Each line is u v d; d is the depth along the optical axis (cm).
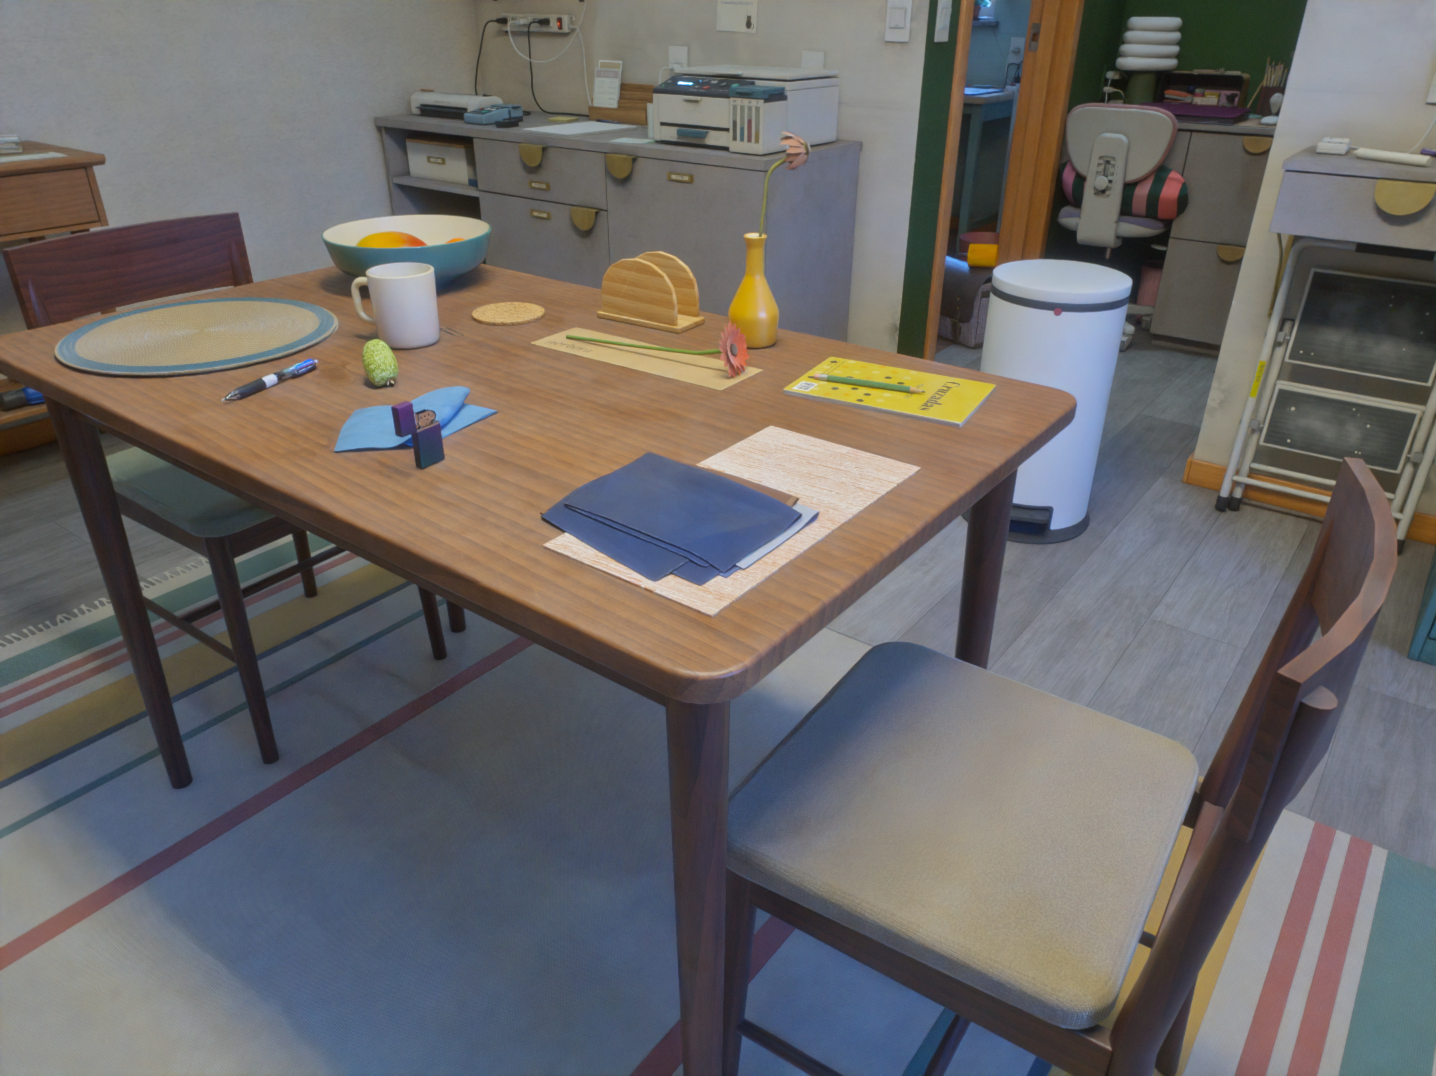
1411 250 219.8
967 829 92.7
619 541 80.5
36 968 132.7
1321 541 87.0
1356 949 136.8
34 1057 121.6
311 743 173.0
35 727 176.3
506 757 170.2
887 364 122.3
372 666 193.1
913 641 202.6
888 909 84.5
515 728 177.0
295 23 311.5
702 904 83.7
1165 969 71.0
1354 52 214.9
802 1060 100.8
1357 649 63.4
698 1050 92.6
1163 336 376.5
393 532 83.1
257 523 152.3
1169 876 148.0
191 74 291.9
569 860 150.0
